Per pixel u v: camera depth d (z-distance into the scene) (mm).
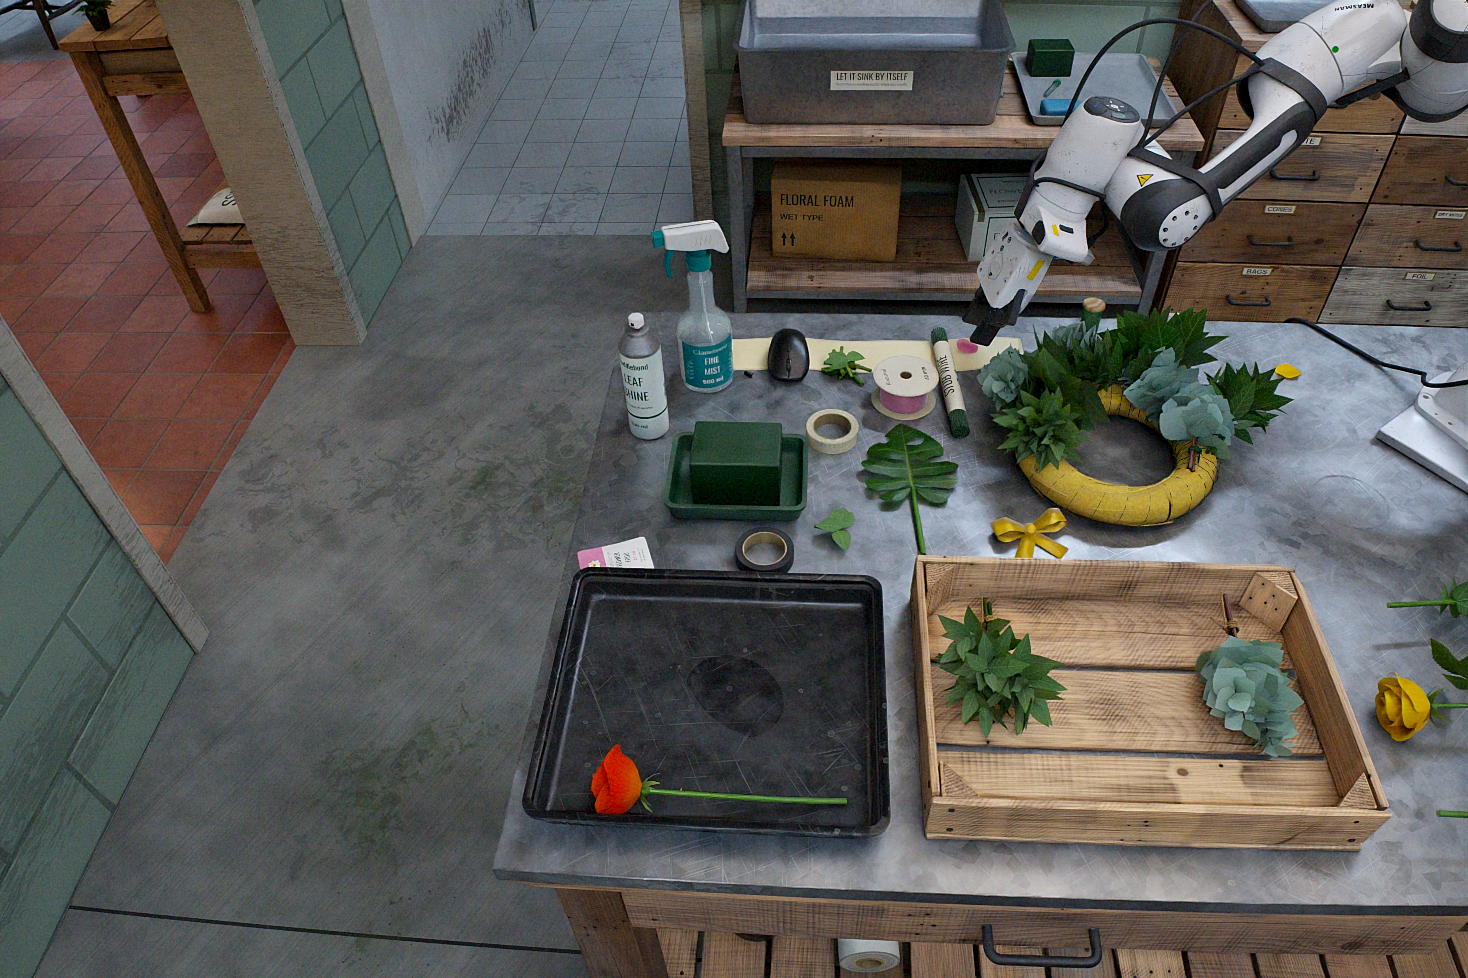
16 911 1702
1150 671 1077
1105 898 907
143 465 2706
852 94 2459
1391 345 1457
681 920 1064
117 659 1979
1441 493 1244
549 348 2997
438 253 3397
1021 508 1253
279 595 2362
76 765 1860
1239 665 967
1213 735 1010
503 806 1964
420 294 3227
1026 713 950
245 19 2342
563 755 1028
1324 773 973
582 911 1097
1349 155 2448
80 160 4050
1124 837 927
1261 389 1240
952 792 912
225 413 2845
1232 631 1046
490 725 2095
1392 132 2414
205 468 2685
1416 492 1246
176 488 2634
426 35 3480
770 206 3123
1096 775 985
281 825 1947
